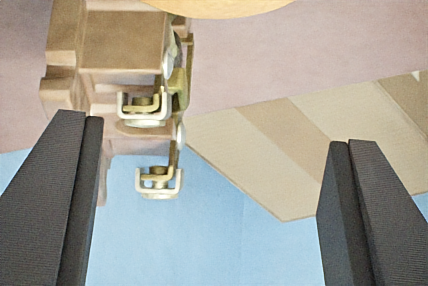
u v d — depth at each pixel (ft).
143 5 0.990
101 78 0.991
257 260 4.222
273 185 3.773
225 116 3.421
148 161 3.747
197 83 1.364
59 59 0.960
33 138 1.503
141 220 3.643
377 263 0.354
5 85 1.395
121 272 3.483
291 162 3.633
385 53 1.286
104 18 0.990
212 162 3.666
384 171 0.403
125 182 3.593
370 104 3.309
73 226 0.358
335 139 3.489
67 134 0.400
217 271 4.065
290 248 4.183
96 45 0.977
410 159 3.566
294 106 3.340
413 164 3.592
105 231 3.440
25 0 1.244
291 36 1.270
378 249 0.357
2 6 1.257
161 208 3.774
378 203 0.382
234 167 3.684
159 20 0.985
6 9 1.261
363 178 0.396
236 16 0.828
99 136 0.405
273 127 3.449
